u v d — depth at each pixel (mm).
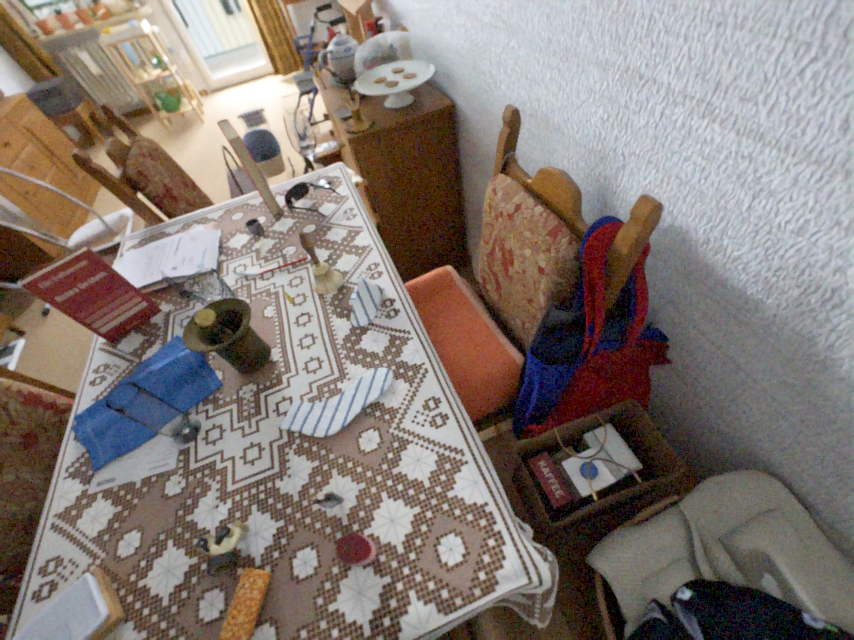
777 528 563
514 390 903
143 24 3264
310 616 504
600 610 574
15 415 728
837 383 493
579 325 753
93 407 760
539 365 721
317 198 1168
